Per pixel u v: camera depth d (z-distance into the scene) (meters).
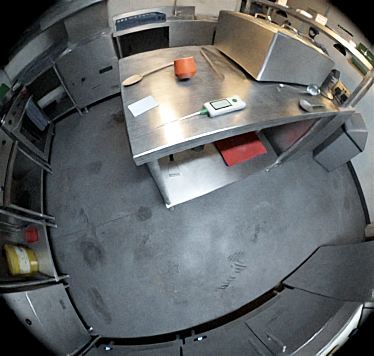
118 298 0.837
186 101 0.357
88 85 1.129
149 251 1.016
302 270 0.887
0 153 0.386
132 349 0.512
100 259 0.943
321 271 0.684
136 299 0.856
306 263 0.945
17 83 0.553
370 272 0.239
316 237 1.109
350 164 1.451
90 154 1.263
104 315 0.741
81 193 1.121
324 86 0.579
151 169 0.425
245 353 0.328
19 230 0.742
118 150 1.296
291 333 0.321
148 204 1.144
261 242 1.088
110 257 0.962
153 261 0.990
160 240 1.054
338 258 0.649
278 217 1.171
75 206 1.072
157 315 0.817
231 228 1.121
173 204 0.960
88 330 0.580
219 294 0.921
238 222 1.141
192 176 1.038
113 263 0.947
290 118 0.391
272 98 0.402
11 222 0.646
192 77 0.403
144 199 1.156
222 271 0.994
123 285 0.889
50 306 0.393
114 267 0.936
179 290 0.920
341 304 0.254
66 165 1.202
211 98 0.368
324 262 0.756
